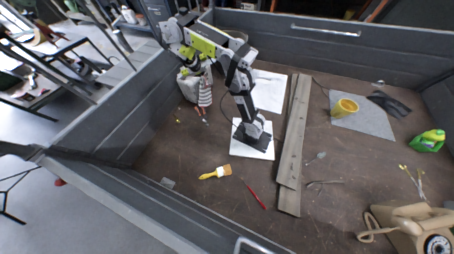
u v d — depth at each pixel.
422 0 1.303
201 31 0.314
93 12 2.626
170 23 0.308
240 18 0.851
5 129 1.423
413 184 0.537
